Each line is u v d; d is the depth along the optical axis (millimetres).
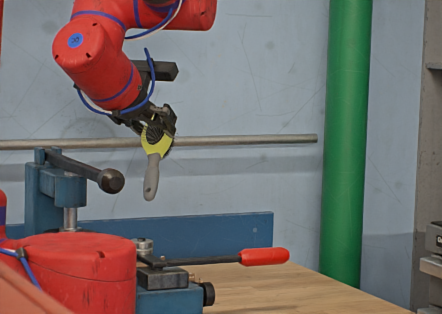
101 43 2148
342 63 2622
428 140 2879
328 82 2652
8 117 2467
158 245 2615
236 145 2686
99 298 1611
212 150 2664
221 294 2339
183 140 2572
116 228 2570
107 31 2185
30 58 2471
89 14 2191
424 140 2874
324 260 2688
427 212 2903
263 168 2721
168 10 2157
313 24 2728
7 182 2483
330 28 2640
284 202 2753
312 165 2771
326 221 2677
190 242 2646
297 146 2749
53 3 2477
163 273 2050
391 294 2904
